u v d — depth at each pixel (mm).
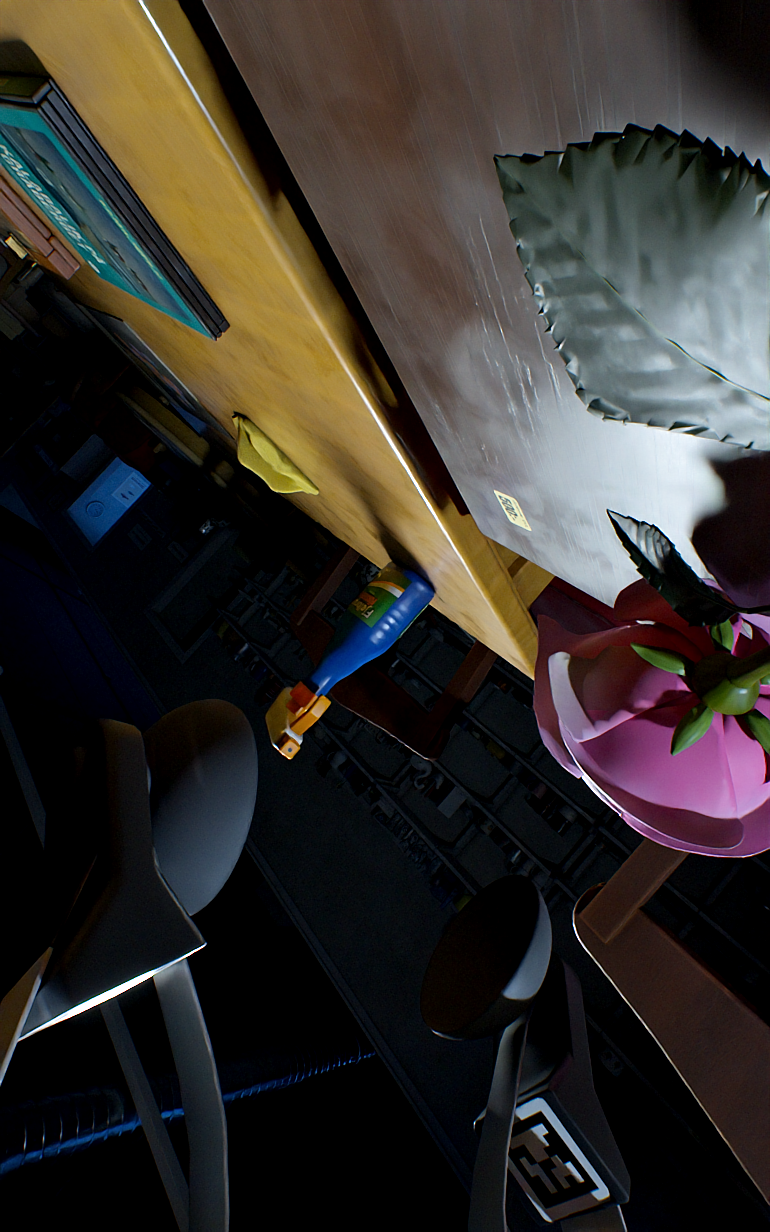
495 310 185
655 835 187
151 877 84
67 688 7000
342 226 209
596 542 267
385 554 661
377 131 159
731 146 102
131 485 11133
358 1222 3675
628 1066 3047
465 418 262
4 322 3543
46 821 102
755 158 100
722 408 109
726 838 175
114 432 4434
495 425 247
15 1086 2834
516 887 152
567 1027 124
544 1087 109
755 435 108
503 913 155
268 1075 3269
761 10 85
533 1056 126
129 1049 2626
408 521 452
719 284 91
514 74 119
